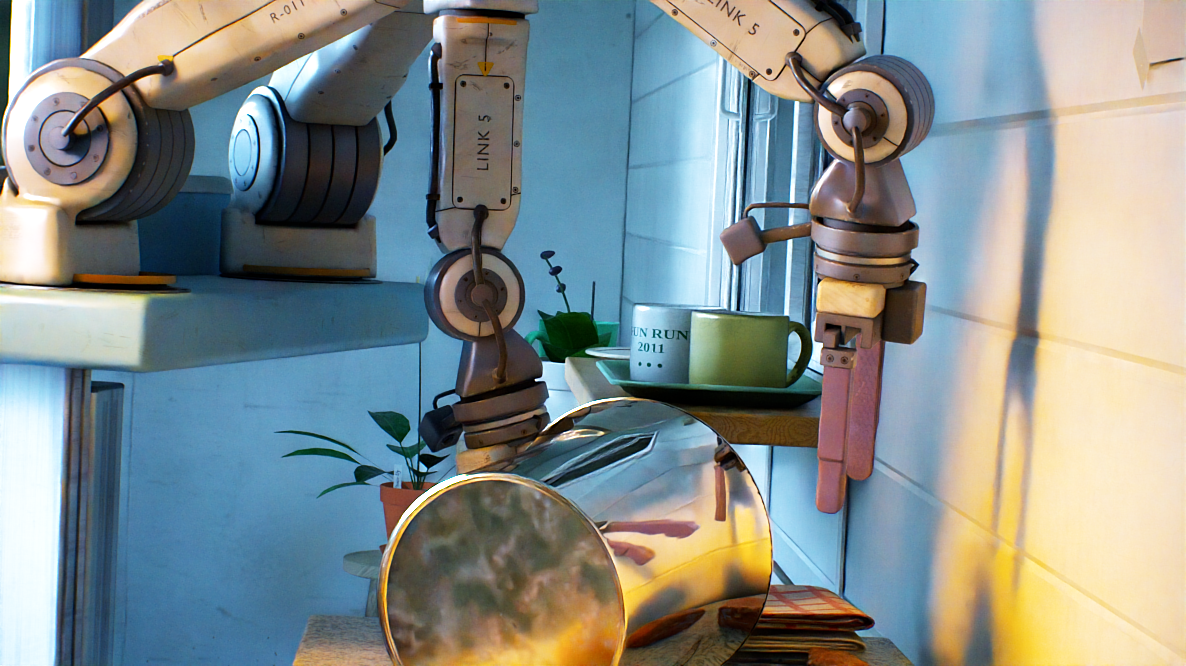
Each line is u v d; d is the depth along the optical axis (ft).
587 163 19.948
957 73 6.899
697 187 14.175
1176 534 4.655
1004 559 6.063
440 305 6.367
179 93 6.030
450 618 5.523
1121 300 5.111
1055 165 5.721
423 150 19.881
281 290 6.598
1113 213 5.200
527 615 5.455
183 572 19.935
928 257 7.205
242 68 6.007
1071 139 5.581
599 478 5.563
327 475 19.957
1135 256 5.020
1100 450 5.220
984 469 6.333
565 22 19.891
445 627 5.529
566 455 5.641
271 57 6.015
